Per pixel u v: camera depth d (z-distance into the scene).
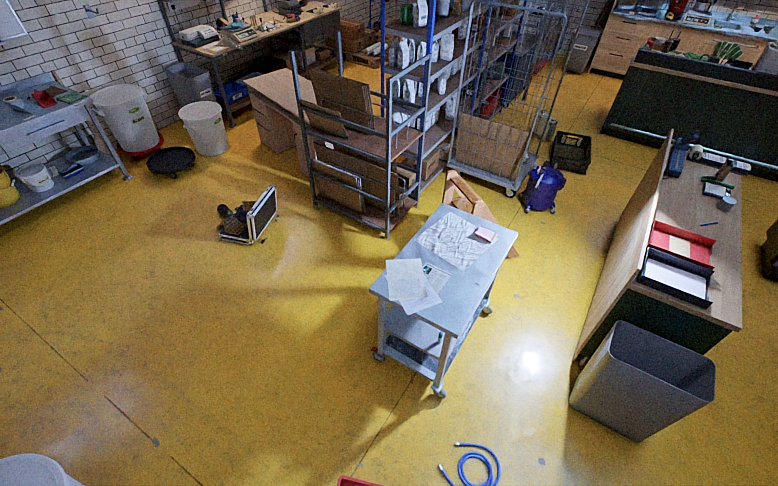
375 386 2.631
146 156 4.520
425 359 2.559
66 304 3.052
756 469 2.316
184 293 3.148
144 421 2.444
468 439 2.405
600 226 3.811
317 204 3.967
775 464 2.337
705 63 4.079
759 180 4.408
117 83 4.349
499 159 3.880
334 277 3.295
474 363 2.763
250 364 2.727
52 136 4.035
